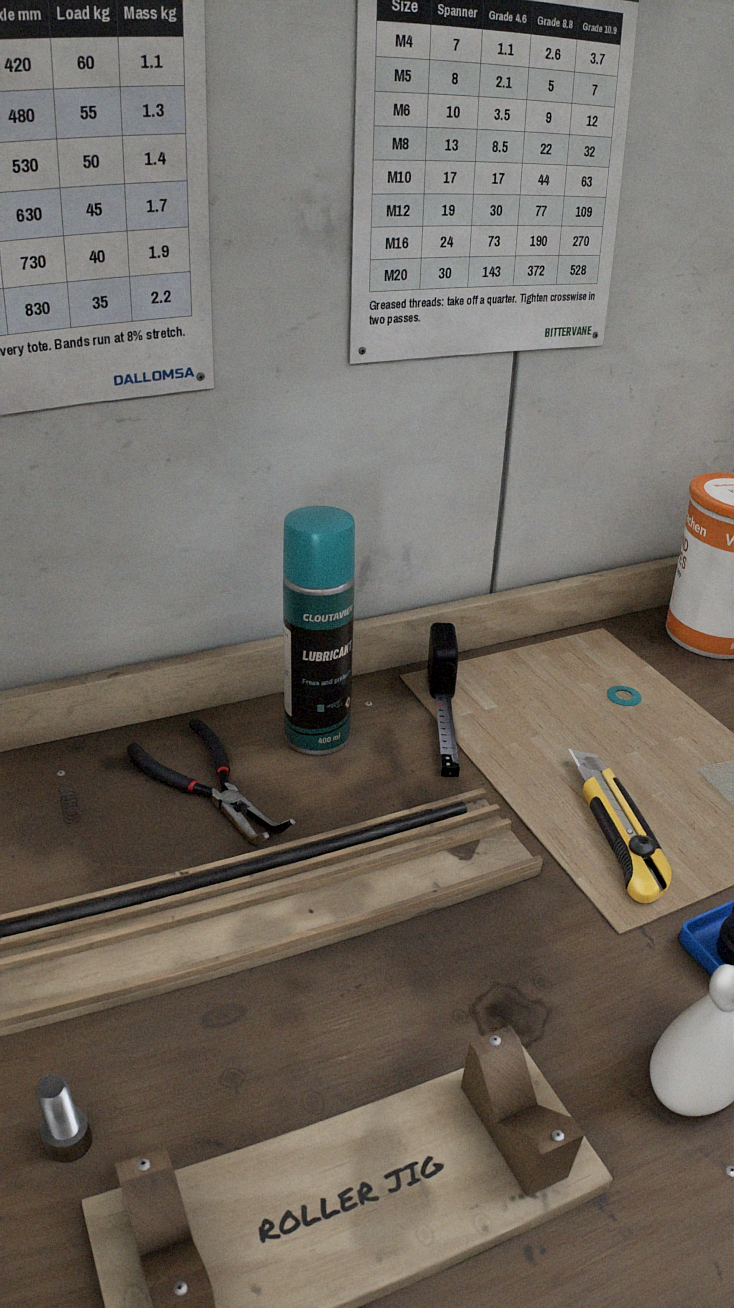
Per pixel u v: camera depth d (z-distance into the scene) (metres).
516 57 0.779
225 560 0.913
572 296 0.922
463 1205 0.493
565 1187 0.501
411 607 1.032
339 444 0.903
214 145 0.725
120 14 0.646
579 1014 0.633
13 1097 0.565
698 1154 0.533
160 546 0.879
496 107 0.796
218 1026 0.624
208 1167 0.513
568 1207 0.500
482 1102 0.535
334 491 0.925
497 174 0.828
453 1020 0.631
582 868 0.759
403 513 0.970
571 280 0.912
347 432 0.900
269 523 0.914
